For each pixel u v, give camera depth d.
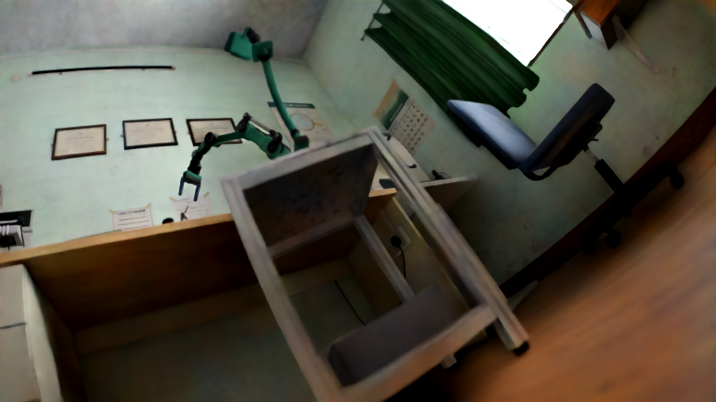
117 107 1.655
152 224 1.366
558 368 0.409
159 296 1.045
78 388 0.707
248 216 0.692
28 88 1.318
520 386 0.454
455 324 0.658
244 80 2.498
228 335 1.249
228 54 2.637
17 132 1.144
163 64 2.129
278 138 1.026
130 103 1.731
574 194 1.567
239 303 1.319
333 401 0.531
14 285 0.482
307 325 1.467
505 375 0.568
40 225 1.018
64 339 0.737
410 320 0.701
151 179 1.508
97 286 0.787
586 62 1.387
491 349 0.915
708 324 0.187
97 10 1.668
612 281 0.592
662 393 0.173
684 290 0.280
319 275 1.624
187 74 2.194
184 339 1.139
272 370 1.247
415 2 1.945
